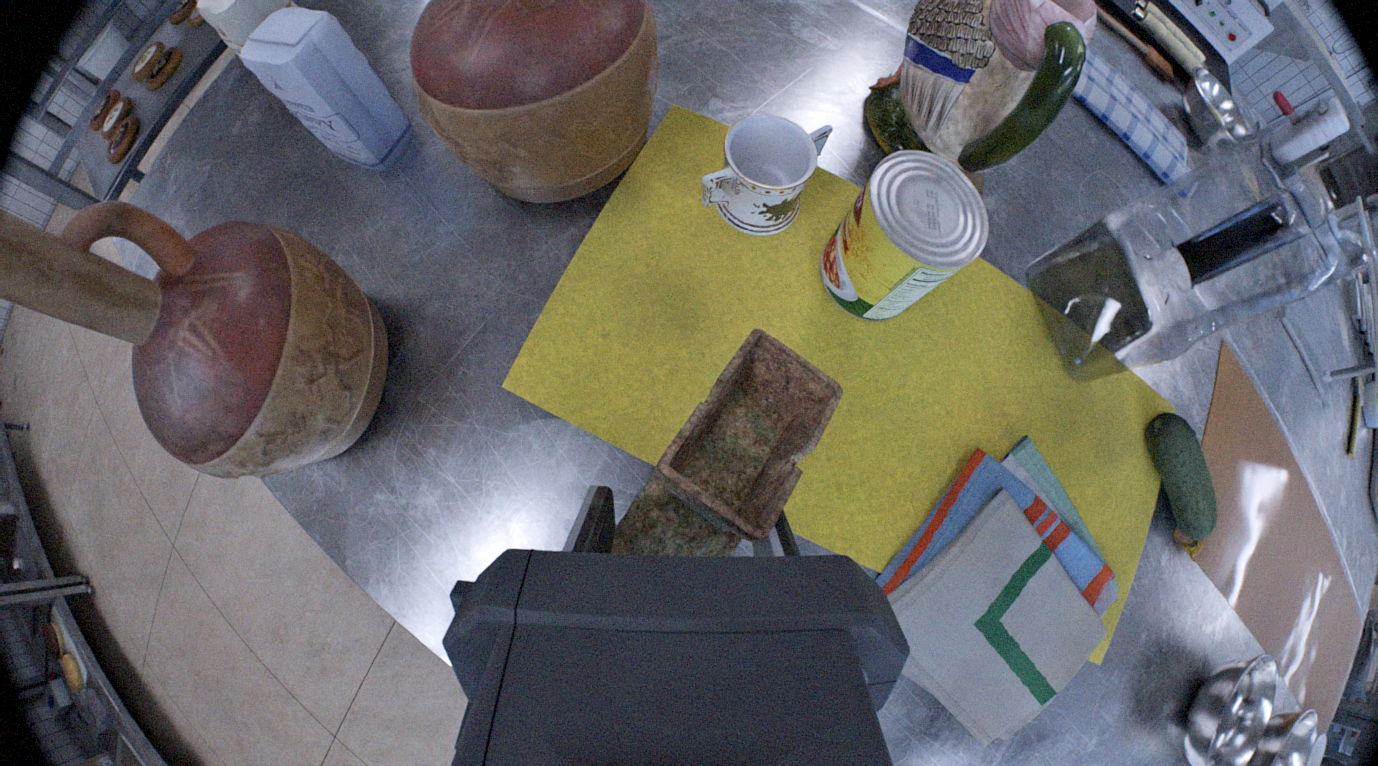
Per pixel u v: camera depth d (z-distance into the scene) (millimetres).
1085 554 303
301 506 297
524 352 318
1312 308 402
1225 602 334
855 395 328
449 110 213
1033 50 194
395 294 320
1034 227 359
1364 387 398
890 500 322
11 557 691
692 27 362
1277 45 760
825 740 75
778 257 336
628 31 214
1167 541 336
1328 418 382
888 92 334
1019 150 239
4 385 947
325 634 1047
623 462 317
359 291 270
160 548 1013
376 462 305
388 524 301
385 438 308
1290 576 344
